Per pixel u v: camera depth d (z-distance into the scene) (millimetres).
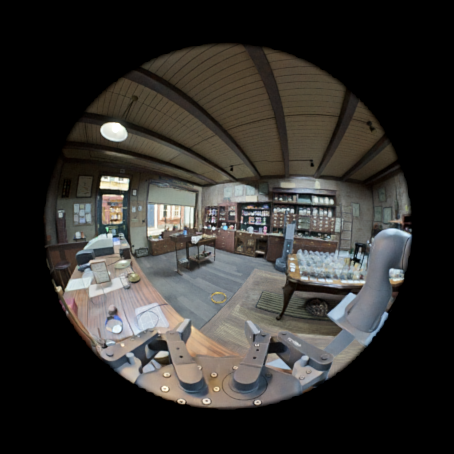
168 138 1444
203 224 5146
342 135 648
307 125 898
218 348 222
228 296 1602
